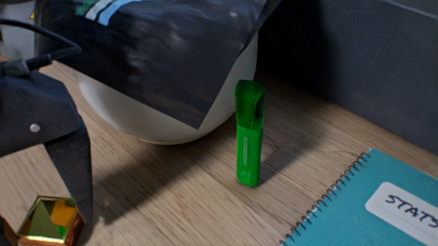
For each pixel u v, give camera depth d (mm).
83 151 273
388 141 407
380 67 389
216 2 292
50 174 387
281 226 332
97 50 280
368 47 388
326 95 461
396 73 378
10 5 524
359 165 370
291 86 490
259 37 500
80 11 288
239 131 322
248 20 288
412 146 400
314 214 327
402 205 331
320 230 316
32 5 531
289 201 352
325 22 413
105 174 385
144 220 341
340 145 405
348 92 434
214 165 389
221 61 287
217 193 361
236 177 376
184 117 299
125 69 284
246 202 352
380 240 306
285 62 486
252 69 378
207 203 353
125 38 280
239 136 326
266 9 306
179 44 281
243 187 366
